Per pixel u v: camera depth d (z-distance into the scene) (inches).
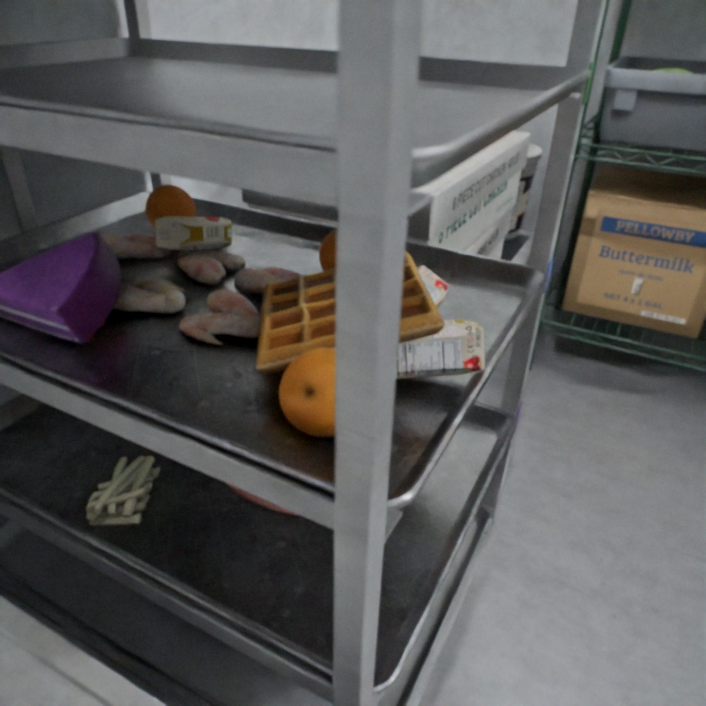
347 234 10.26
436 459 16.70
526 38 66.49
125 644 29.93
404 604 23.73
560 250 75.66
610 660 36.64
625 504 48.06
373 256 10.21
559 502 48.12
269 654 21.01
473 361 20.45
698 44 59.38
